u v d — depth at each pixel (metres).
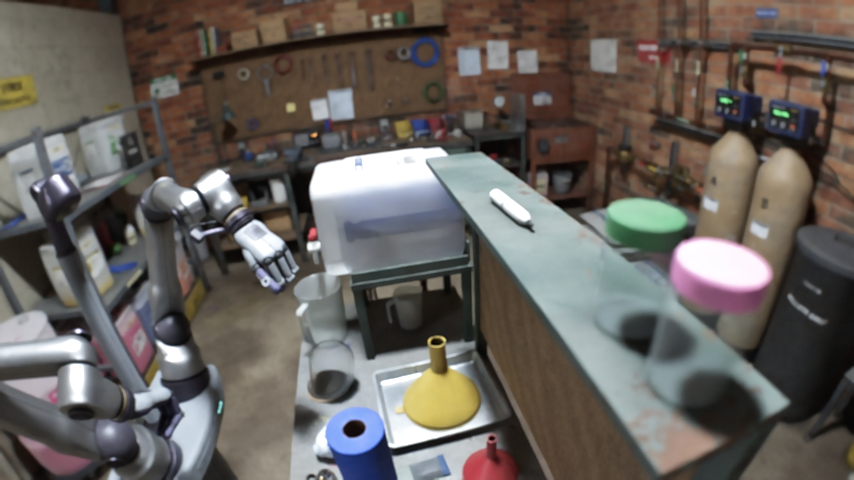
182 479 0.740
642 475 0.370
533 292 0.374
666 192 2.739
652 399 0.240
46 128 1.889
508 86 3.829
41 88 1.807
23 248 1.650
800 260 1.316
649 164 2.706
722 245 0.222
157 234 0.887
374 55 3.443
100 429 0.599
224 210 0.732
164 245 0.907
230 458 1.646
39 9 1.665
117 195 2.786
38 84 1.772
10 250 1.539
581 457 0.526
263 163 3.100
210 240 3.885
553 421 0.625
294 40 3.059
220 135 3.449
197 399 0.973
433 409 0.889
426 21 3.219
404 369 1.054
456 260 1.045
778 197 1.452
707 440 0.200
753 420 0.203
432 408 0.890
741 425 0.203
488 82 3.776
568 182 3.870
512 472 0.741
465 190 0.655
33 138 1.222
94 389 0.446
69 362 0.443
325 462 0.817
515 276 0.409
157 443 0.727
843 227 1.372
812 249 1.228
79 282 0.672
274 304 2.885
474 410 0.913
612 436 0.435
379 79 3.548
